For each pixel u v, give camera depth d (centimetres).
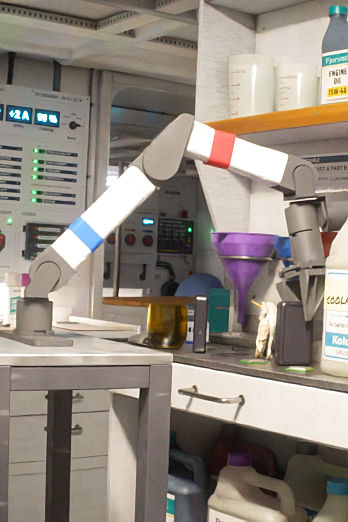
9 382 131.9
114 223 156.6
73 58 364.0
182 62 381.9
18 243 368.5
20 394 327.1
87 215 155.8
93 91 402.7
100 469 348.2
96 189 402.2
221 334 197.8
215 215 206.0
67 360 136.1
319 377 143.1
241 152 160.5
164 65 387.7
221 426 202.9
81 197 385.0
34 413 330.6
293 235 164.0
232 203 208.8
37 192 372.7
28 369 133.4
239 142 160.4
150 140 602.6
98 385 138.8
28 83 383.9
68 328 347.2
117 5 282.0
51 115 375.1
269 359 169.6
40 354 134.4
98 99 403.6
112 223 156.5
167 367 144.1
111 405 192.1
